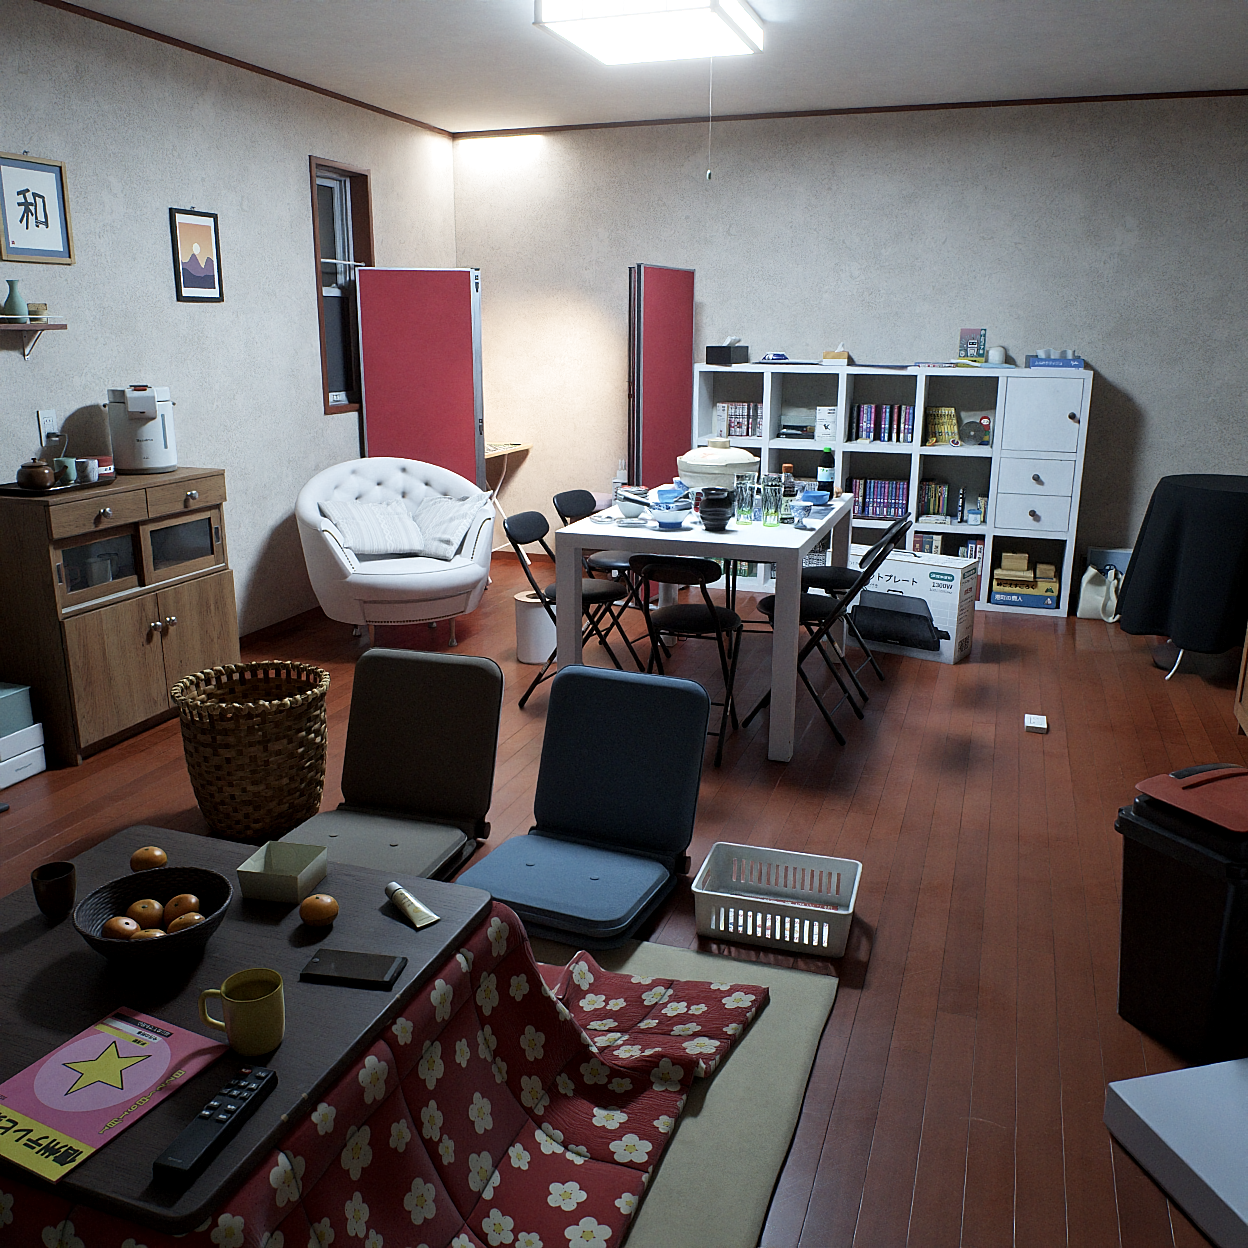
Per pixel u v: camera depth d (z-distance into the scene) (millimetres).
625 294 5951
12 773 3288
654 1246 1631
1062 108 5040
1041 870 2801
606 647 4093
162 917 1758
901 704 4051
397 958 1690
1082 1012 2211
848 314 5588
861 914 2591
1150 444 5264
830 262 5555
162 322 4131
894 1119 1911
